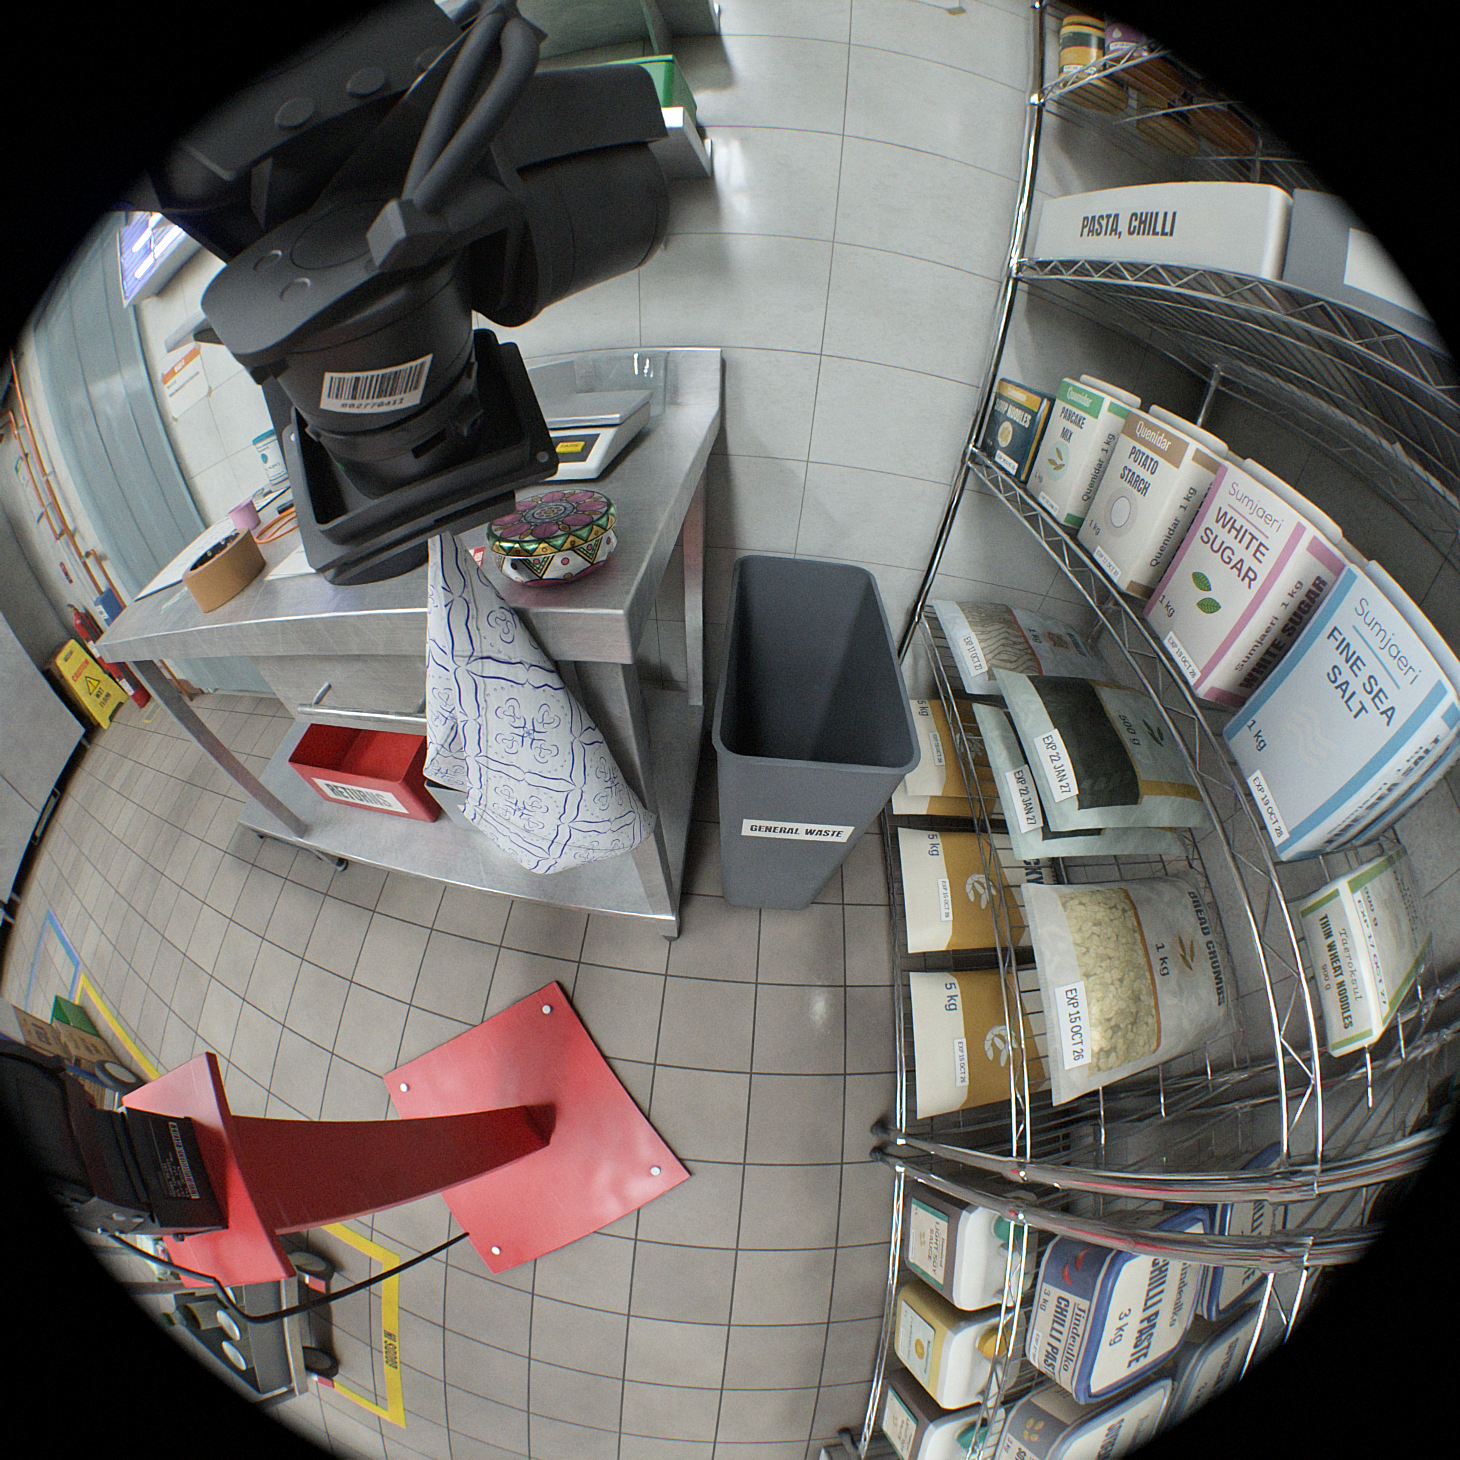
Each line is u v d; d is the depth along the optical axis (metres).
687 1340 0.406
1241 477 0.176
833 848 0.744
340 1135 0.249
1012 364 0.540
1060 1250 0.209
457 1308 0.372
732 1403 0.282
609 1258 0.530
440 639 0.255
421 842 0.888
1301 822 0.146
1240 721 0.209
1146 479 0.282
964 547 0.842
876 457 0.727
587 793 0.357
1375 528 0.167
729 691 0.749
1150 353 0.429
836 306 0.524
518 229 0.058
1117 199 0.151
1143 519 0.297
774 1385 0.319
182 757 1.172
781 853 0.773
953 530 0.817
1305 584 0.149
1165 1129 0.416
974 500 0.759
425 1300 0.362
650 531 0.335
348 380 0.062
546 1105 0.727
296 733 1.164
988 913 0.801
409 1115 0.653
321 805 0.916
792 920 1.032
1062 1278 0.175
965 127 0.221
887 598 0.967
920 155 0.286
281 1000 0.746
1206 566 0.232
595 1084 0.768
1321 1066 0.175
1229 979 0.422
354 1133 0.270
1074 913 0.434
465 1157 0.414
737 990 0.926
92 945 0.547
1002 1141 0.677
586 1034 0.834
